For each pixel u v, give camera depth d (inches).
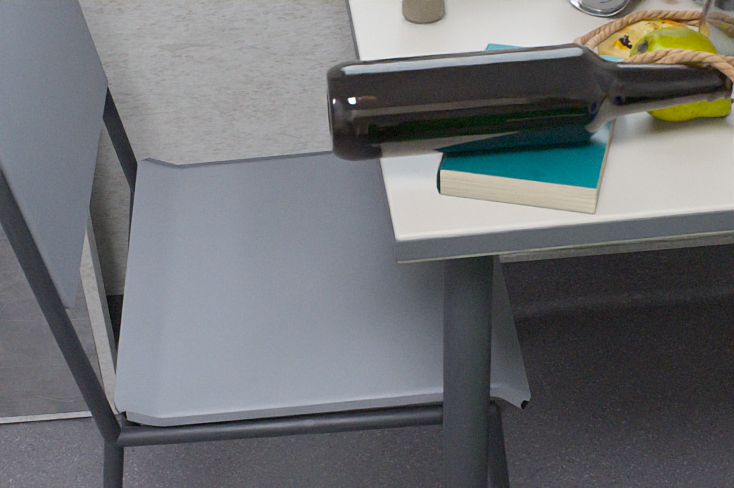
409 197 38.80
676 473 69.25
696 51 39.12
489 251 38.02
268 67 68.68
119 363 50.68
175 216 58.59
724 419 72.05
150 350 51.79
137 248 56.16
